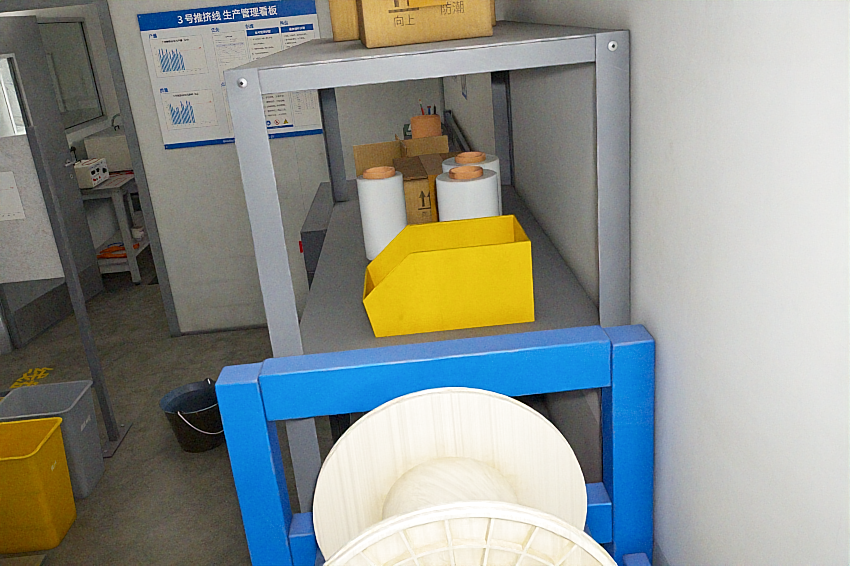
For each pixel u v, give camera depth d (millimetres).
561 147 1278
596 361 866
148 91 4417
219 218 4687
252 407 866
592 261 1137
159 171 4576
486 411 789
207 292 4847
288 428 991
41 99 5285
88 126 6672
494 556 622
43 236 3366
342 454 800
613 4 897
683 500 824
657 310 847
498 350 859
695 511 789
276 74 843
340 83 849
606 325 958
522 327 1073
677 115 725
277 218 895
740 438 654
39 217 3337
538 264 1318
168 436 3725
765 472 611
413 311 1076
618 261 930
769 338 579
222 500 3178
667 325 818
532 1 1405
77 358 4752
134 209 7577
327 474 807
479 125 2605
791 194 524
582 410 1326
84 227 5720
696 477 775
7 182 3278
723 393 681
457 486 755
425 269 1056
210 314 4899
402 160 1758
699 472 765
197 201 4646
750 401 625
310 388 863
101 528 3075
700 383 736
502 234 1196
